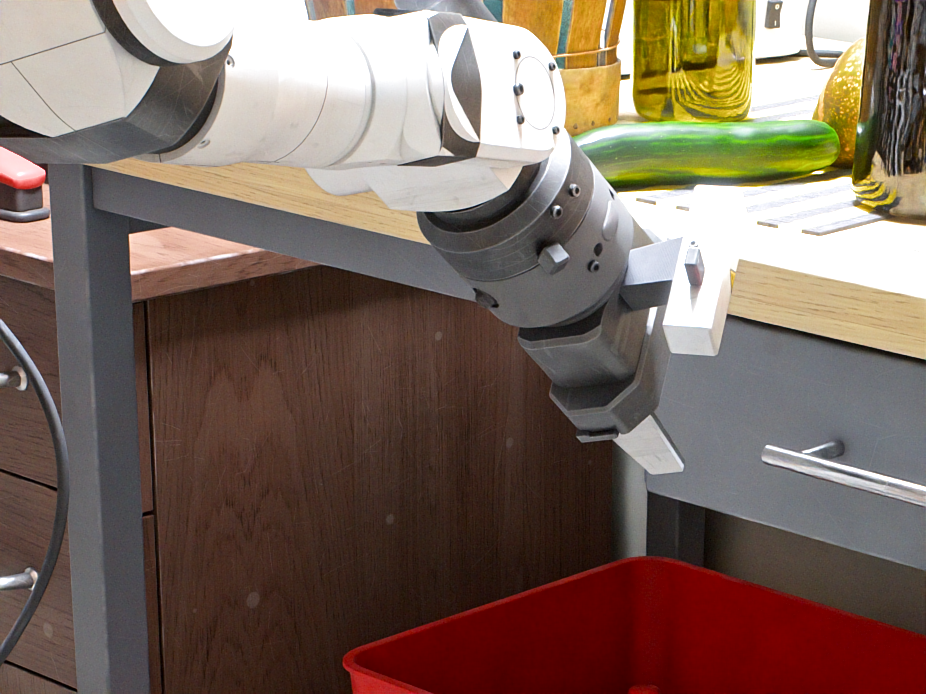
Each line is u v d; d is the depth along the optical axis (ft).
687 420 5.310
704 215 4.622
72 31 3.469
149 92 3.570
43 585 4.461
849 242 5.217
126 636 6.775
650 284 4.607
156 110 3.593
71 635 7.448
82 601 6.749
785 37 7.273
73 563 6.735
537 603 7.514
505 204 4.392
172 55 3.486
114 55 3.484
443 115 4.052
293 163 3.997
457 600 8.149
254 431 7.374
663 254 4.620
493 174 4.287
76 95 3.558
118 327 6.530
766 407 5.174
